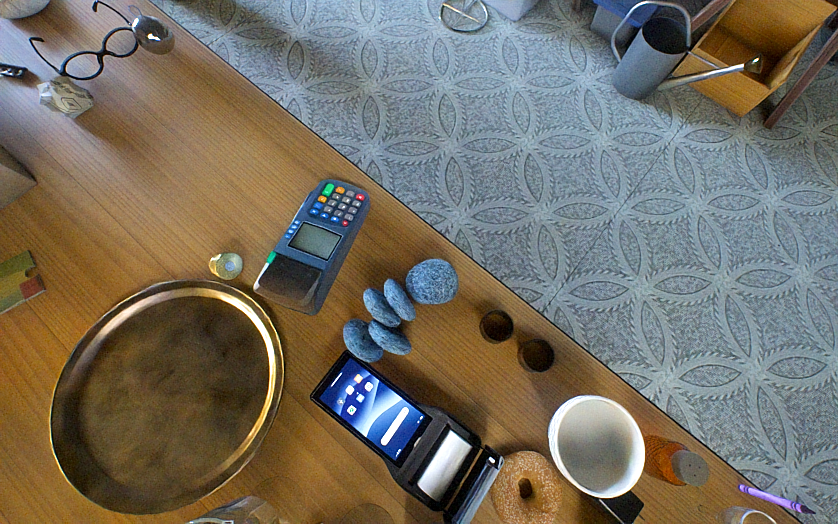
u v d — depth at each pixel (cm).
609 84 163.0
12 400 45.5
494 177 144.5
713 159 152.4
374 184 57.8
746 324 129.9
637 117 157.7
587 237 138.0
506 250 134.7
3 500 42.1
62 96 55.4
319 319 50.5
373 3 172.2
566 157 149.2
